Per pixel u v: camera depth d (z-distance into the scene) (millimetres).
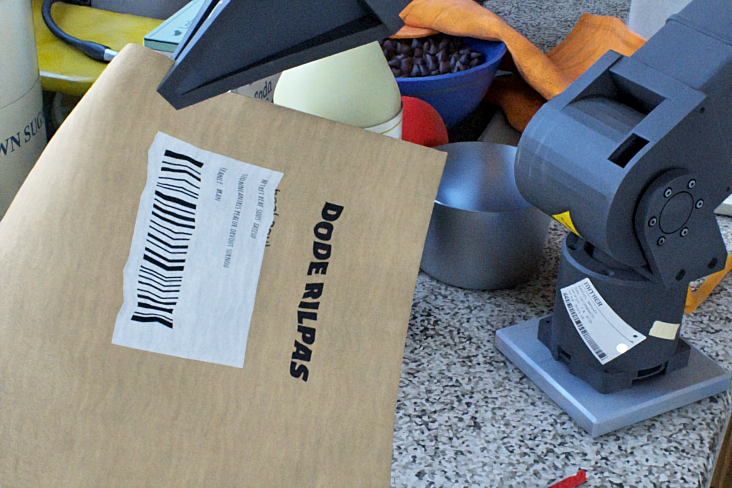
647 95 530
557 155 529
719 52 527
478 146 712
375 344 487
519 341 612
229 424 455
